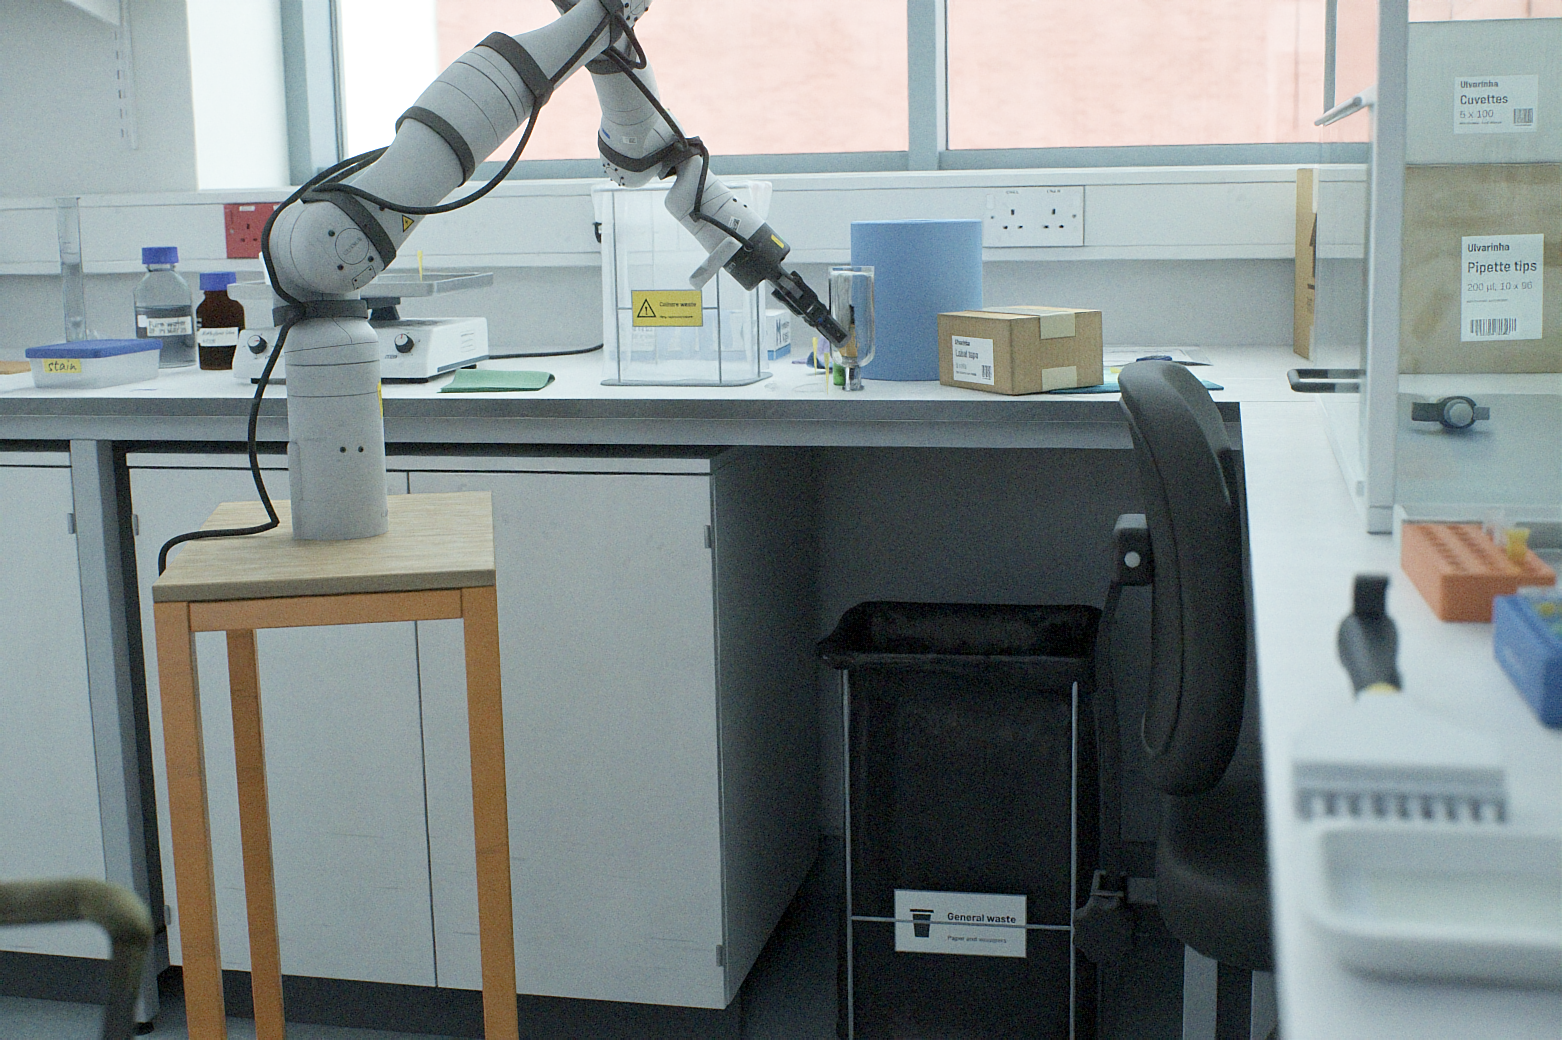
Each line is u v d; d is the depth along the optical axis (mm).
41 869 2690
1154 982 2794
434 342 2561
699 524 2390
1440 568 1100
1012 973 2499
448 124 1892
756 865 2650
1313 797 753
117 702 2592
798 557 2882
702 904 2476
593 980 2529
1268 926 1503
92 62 3221
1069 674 2392
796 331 3035
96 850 2664
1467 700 927
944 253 2434
